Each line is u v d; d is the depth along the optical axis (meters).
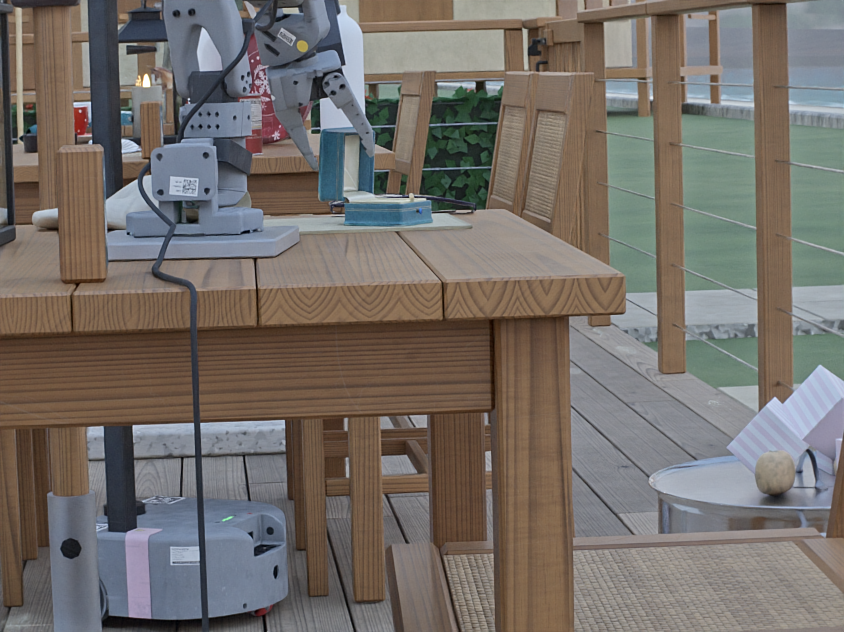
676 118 6.825
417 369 1.691
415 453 4.387
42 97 3.047
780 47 5.539
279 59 2.119
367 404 1.691
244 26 1.974
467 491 2.328
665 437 5.754
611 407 6.274
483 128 9.700
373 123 9.672
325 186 2.168
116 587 3.904
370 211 2.145
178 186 1.910
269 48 2.122
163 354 1.679
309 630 3.890
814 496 2.677
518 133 4.758
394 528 4.730
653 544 2.235
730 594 2.021
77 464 3.095
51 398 1.677
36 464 4.606
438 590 2.061
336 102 2.122
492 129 9.717
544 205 4.276
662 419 6.040
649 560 2.171
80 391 1.678
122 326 1.628
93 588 3.114
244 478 5.353
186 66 1.992
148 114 3.988
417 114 6.736
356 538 4.054
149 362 1.679
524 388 1.685
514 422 1.687
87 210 1.685
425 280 1.640
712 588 2.046
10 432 4.074
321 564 4.132
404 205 2.131
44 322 1.624
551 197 4.212
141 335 1.677
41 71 3.044
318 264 1.791
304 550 4.538
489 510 4.891
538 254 1.825
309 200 4.004
